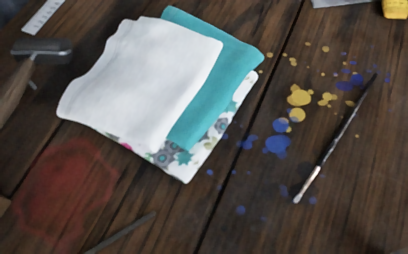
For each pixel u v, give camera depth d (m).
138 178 0.374
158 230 0.341
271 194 0.366
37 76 0.453
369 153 0.395
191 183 0.373
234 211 0.356
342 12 0.528
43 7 0.530
